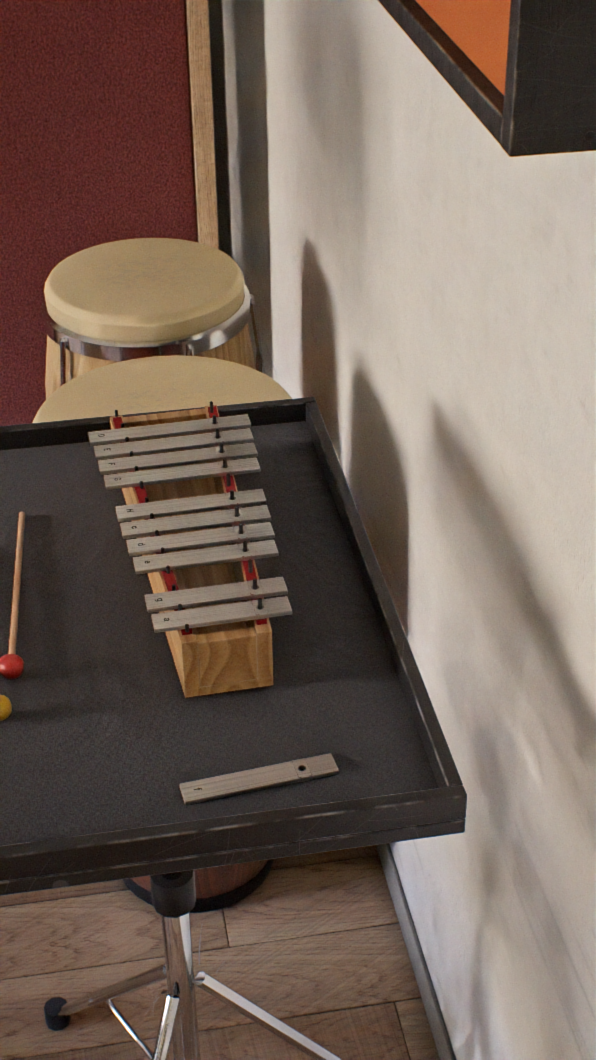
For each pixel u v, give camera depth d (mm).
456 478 1527
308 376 2419
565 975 1327
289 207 2429
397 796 1058
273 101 2479
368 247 1841
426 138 1502
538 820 1360
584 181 1068
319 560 1341
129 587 1310
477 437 1429
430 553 1680
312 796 1091
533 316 1218
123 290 2088
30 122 2489
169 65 2473
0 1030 1948
